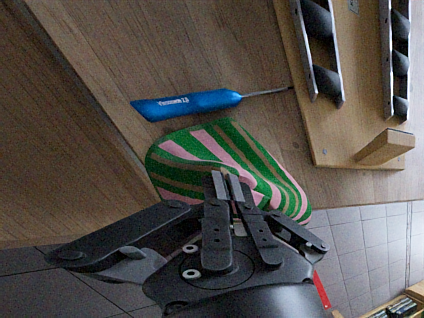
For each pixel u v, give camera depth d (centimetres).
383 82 23.1
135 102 12.8
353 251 132.1
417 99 28.7
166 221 7.9
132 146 14.4
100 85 12.6
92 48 11.9
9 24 12.0
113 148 16.3
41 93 13.5
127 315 71.7
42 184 14.9
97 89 12.6
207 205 9.3
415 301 187.0
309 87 18.6
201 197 15.2
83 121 14.9
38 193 15.0
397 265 174.9
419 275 211.8
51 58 13.5
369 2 19.1
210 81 15.5
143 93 13.7
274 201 17.0
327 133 21.8
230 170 12.0
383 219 137.5
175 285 7.0
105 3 11.6
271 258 9.1
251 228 9.6
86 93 16.0
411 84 27.0
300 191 21.9
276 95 18.4
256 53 16.4
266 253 9.1
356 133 24.0
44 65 13.1
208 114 16.1
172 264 7.3
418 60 26.1
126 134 14.0
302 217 24.7
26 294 55.6
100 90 12.7
